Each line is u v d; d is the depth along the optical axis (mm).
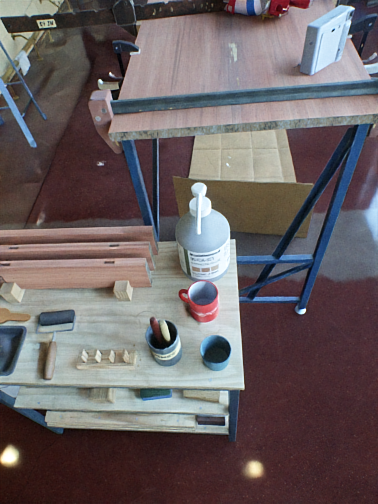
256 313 1732
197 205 805
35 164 2700
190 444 1417
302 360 1570
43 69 3723
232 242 1124
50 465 1427
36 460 1444
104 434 1476
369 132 949
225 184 1726
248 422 1443
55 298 1069
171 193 2335
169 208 2251
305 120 863
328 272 1829
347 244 1923
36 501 1359
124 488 1350
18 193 2510
